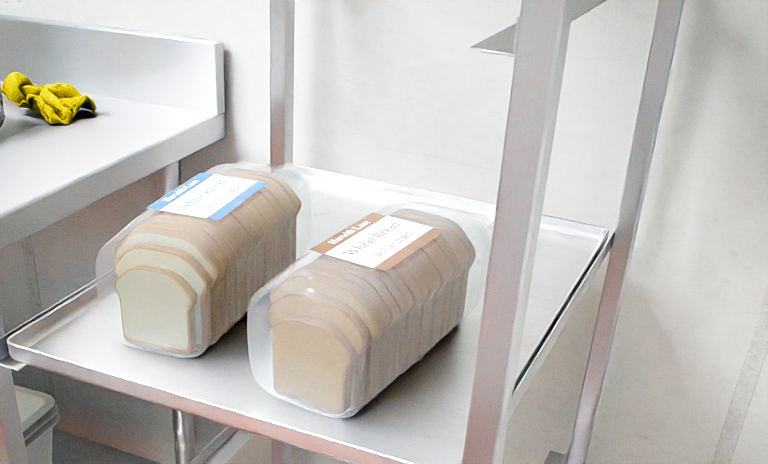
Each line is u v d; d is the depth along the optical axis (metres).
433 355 0.885
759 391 1.224
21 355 0.842
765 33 1.001
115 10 1.334
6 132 1.228
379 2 1.170
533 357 0.874
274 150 1.259
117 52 1.335
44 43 1.380
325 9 1.204
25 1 1.389
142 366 0.847
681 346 1.240
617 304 1.167
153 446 1.790
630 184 1.082
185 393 0.813
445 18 1.146
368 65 1.221
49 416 1.563
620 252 1.130
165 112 1.323
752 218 1.114
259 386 0.827
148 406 1.738
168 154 1.239
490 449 0.662
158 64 1.318
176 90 1.328
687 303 1.205
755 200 1.101
